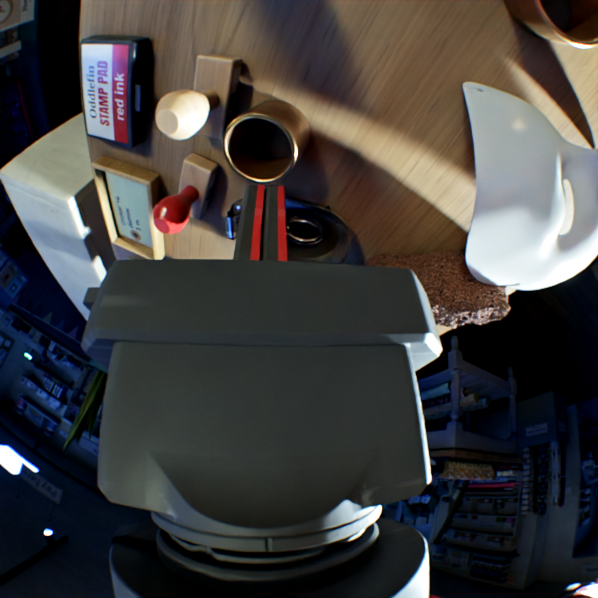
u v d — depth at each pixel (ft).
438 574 7.361
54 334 6.935
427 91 0.391
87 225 1.021
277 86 0.459
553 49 0.194
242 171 0.545
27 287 7.053
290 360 0.201
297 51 0.385
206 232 0.909
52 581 1.730
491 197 0.377
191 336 0.193
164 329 0.189
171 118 0.364
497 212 0.390
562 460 5.859
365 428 0.182
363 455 0.171
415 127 0.466
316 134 0.543
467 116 0.403
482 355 6.231
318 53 0.382
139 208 0.835
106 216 0.863
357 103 0.458
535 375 6.390
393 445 0.177
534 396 7.620
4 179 0.728
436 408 7.232
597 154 0.268
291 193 0.702
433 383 6.259
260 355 0.200
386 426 0.184
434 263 0.686
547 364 5.743
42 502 4.218
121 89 0.430
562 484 5.347
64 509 4.767
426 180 0.563
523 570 4.549
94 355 0.219
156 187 0.740
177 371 0.183
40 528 3.051
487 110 0.326
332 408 0.187
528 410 7.620
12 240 6.755
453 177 0.531
